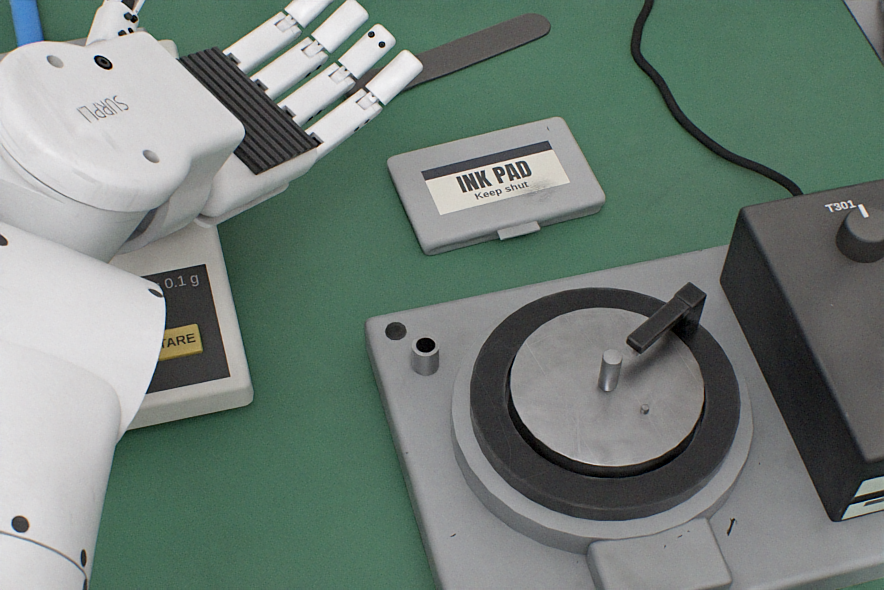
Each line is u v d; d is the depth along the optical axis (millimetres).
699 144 887
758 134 891
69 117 524
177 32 947
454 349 764
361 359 796
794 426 720
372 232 847
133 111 552
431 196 843
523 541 698
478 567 690
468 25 948
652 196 862
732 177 871
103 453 479
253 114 683
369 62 739
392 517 739
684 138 890
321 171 875
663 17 953
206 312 760
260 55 730
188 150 558
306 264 834
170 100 573
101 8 678
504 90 914
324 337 804
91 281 498
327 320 811
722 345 738
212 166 606
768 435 732
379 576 720
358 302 818
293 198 863
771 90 914
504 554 694
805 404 699
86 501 463
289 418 774
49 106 521
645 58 930
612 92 912
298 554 727
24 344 475
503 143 867
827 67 926
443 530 702
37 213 525
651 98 909
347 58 738
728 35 943
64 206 525
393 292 822
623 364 705
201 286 764
